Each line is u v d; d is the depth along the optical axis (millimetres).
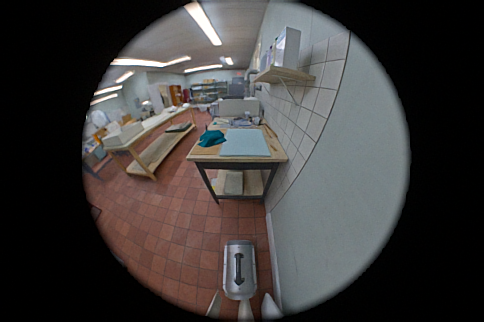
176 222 898
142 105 2898
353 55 93
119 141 699
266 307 206
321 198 295
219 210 1107
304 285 196
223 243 802
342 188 208
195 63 3026
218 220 1005
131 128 849
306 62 290
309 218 342
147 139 2563
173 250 635
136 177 1302
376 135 107
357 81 120
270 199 958
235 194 1031
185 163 1731
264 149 626
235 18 700
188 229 866
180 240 744
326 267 158
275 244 673
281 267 461
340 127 217
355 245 109
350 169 186
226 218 1034
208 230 897
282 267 448
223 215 1060
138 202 950
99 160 1429
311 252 261
